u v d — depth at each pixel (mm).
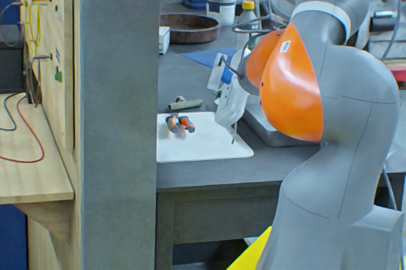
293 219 1812
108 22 2045
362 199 1792
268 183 2359
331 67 1721
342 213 1782
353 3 1835
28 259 3655
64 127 2250
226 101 2416
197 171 2395
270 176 2381
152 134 2152
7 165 2441
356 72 1718
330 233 1790
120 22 2052
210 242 3489
